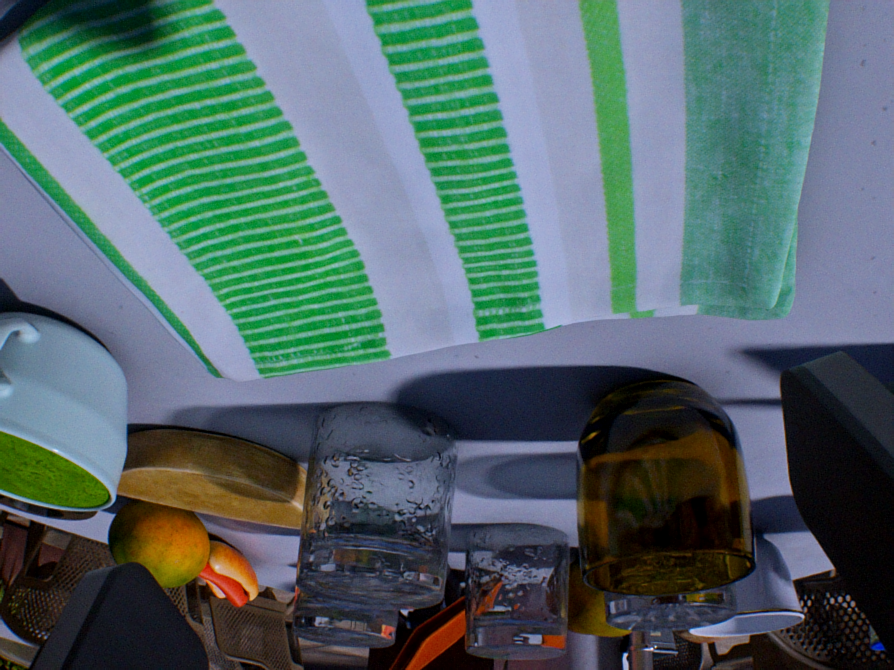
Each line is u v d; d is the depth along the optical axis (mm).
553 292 238
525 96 173
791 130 163
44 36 148
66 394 262
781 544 516
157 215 207
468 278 237
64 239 244
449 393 329
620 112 175
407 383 323
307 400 343
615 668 613
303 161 196
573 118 178
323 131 187
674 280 228
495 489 431
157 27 152
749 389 311
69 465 265
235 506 406
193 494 392
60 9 145
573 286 236
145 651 76
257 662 2264
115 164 187
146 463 367
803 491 74
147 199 201
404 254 230
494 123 180
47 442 248
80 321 293
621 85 168
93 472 267
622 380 310
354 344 258
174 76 167
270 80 172
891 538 52
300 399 343
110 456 281
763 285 214
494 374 312
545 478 412
